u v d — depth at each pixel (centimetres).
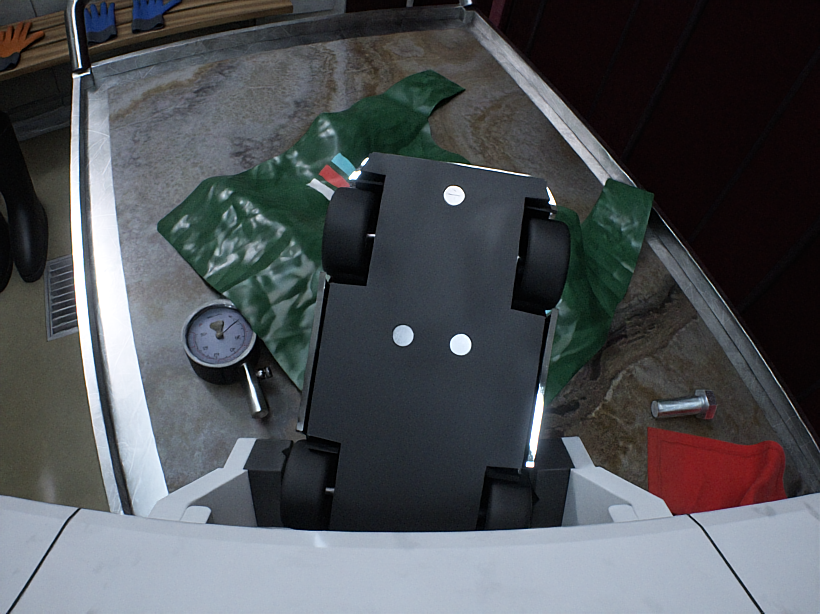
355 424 12.4
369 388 12.5
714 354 47.3
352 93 60.2
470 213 12.9
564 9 126.6
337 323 12.7
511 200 12.9
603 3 118.1
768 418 44.5
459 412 12.5
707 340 48.1
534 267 12.5
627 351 46.1
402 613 7.7
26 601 7.0
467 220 12.9
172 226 46.0
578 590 8.0
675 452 41.2
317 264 41.8
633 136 117.0
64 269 141.9
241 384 39.8
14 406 116.9
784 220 89.8
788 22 78.3
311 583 8.2
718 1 85.4
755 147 96.7
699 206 115.0
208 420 37.9
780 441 43.1
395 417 12.5
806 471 41.9
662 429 42.3
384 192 13.0
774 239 92.8
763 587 7.5
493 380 12.5
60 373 124.1
